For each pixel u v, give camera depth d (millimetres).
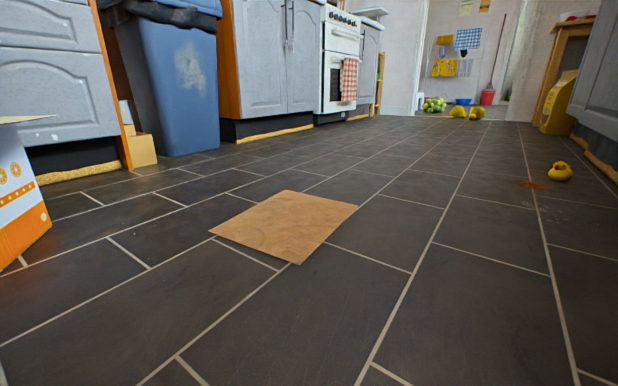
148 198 826
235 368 322
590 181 942
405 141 1665
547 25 2299
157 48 1137
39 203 621
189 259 529
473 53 4995
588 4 2136
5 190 526
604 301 418
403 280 466
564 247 558
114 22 1169
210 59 1345
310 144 1599
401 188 891
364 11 2873
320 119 2278
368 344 351
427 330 370
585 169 1078
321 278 473
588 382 304
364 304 415
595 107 1078
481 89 5077
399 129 2142
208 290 447
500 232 617
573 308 405
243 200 805
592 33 1530
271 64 1631
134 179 1001
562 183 925
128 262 521
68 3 847
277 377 312
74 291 447
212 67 1364
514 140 1669
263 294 437
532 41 2368
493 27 4731
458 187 896
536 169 1083
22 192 570
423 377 310
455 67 4936
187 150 1363
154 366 325
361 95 2726
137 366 325
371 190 876
